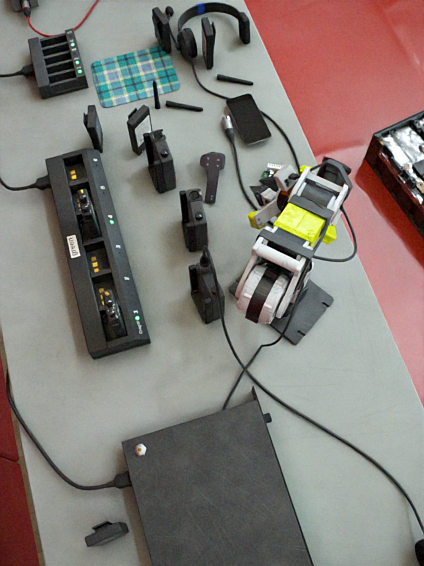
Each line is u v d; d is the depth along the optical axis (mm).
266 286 905
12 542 1437
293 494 1086
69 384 1167
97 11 1557
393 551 1046
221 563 1000
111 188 1342
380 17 2534
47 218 1312
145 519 1028
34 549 1593
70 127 1409
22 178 1354
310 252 889
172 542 1014
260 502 1039
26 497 1665
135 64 1481
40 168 1364
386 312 2006
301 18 2530
